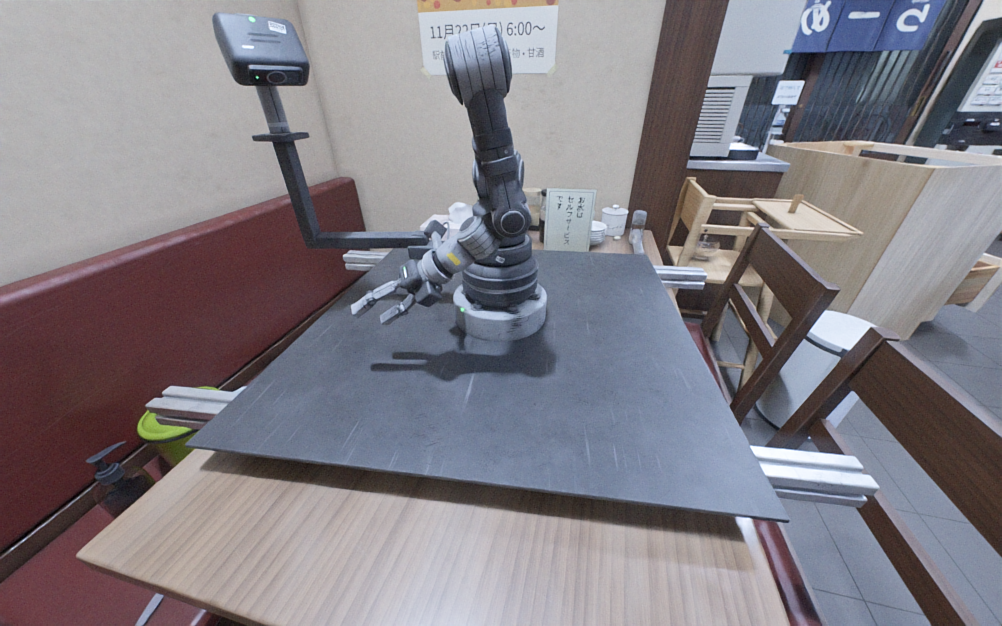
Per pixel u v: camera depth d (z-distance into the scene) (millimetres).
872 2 2879
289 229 1093
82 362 665
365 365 544
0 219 601
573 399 482
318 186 1219
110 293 692
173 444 690
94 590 580
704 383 507
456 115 1180
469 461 401
